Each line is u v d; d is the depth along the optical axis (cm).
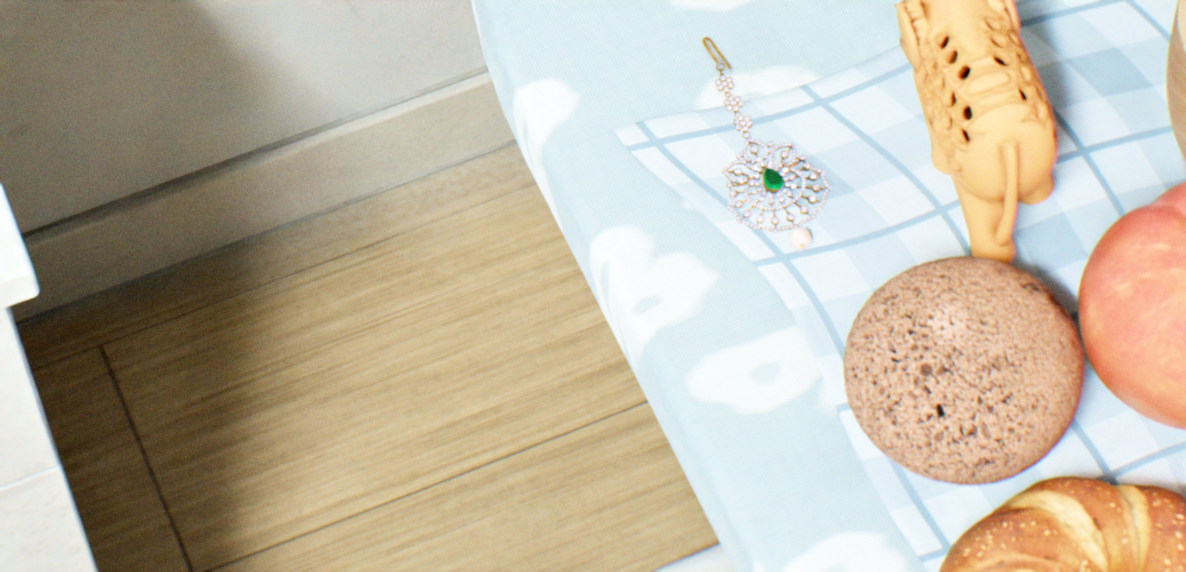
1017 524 89.1
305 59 189.4
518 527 188.5
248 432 193.6
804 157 101.0
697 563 183.4
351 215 203.0
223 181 195.2
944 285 93.0
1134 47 103.2
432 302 198.7
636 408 193.1
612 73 103.8
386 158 201.0
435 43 194.0
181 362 196.9
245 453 192.7
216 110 190.1
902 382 91.5
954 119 93.6
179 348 197.6
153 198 194.1
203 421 194.2
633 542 187.5
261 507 190.3
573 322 197.2
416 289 199.3
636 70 103.9
